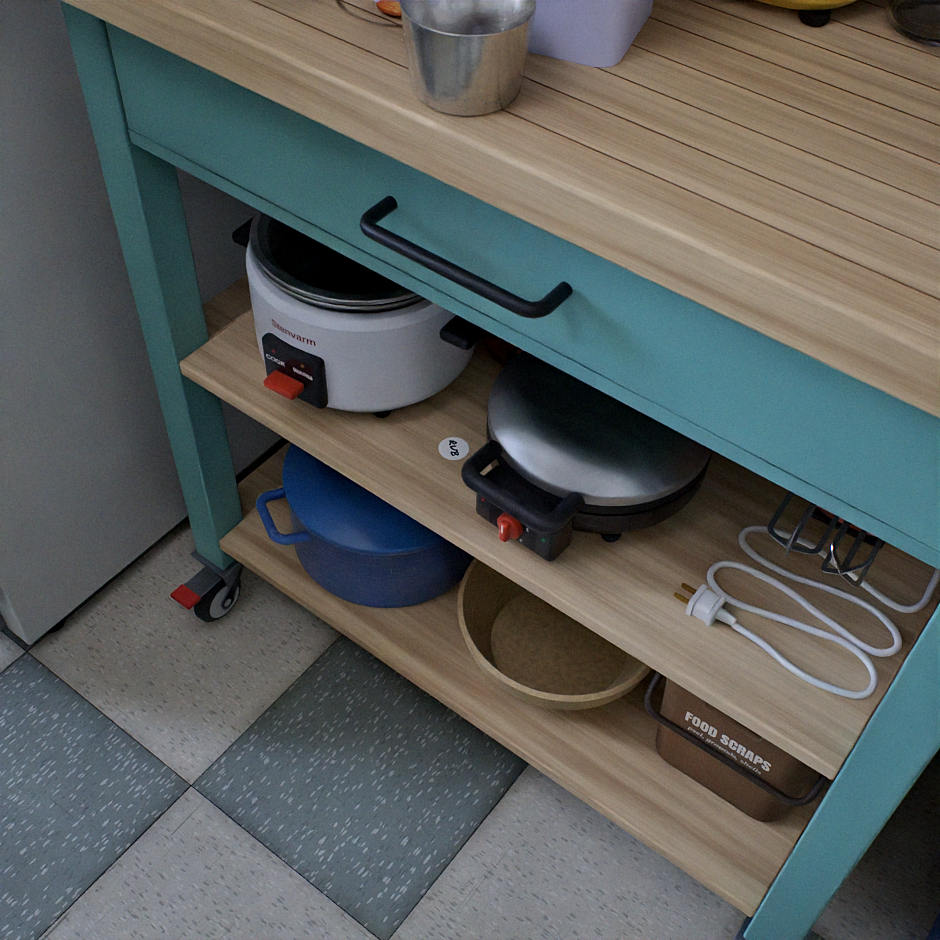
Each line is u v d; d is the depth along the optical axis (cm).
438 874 131.9
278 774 139.4
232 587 150.2
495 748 142.5
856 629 98.6
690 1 80.8
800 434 70.9
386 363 105.5
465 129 69.4
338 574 131.2
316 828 135.0
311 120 81.7
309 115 76.3
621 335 75.4
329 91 73.7
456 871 132.1
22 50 104.1
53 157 112.7
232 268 143.1
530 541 100.6
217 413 127.9
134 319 133.2
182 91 89.2
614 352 76.8
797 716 92.9
